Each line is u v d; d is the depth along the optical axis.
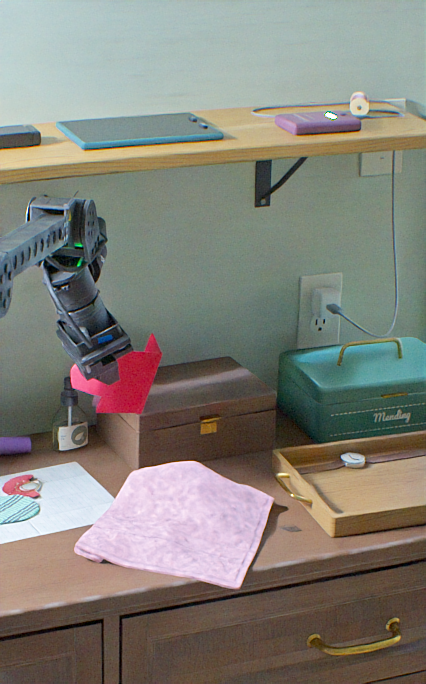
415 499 2.174
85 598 1.948
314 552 2.053
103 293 2.341
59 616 1.942
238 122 2.203
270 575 2.027
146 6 2.177
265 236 2.394
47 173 2.010
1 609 1.922
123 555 2.023
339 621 2.123
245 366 2.477
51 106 2.192
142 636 2.018
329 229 2.427
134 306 2.367
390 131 2.177
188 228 2.344
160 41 2.206
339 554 2.054
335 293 2.435
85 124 2.144
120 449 2.287
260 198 2.360
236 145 2.091
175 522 2.072
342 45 2.304
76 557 2.036
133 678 2.040
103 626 1.994
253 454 2.306
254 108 2.279
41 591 1.960
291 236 2.409
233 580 1.990
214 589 2.006
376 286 2.498
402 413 2.351
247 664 2.099
